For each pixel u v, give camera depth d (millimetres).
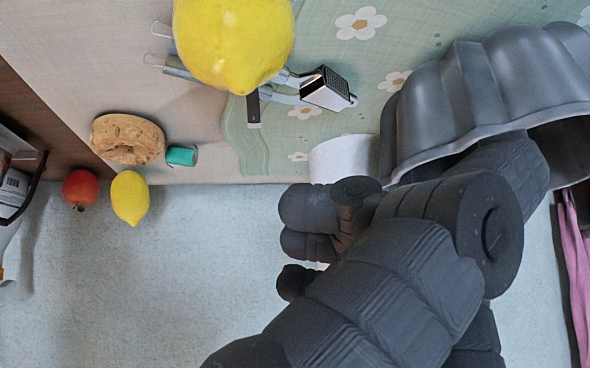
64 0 136
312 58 220
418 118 191
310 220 81
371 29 192
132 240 472
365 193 76
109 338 414
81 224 459
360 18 182
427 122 184
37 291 406
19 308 388
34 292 404
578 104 116
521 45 146
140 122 269
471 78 161
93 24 159
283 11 113
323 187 84
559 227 681
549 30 156
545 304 599
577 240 595
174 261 478
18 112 247
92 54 185
